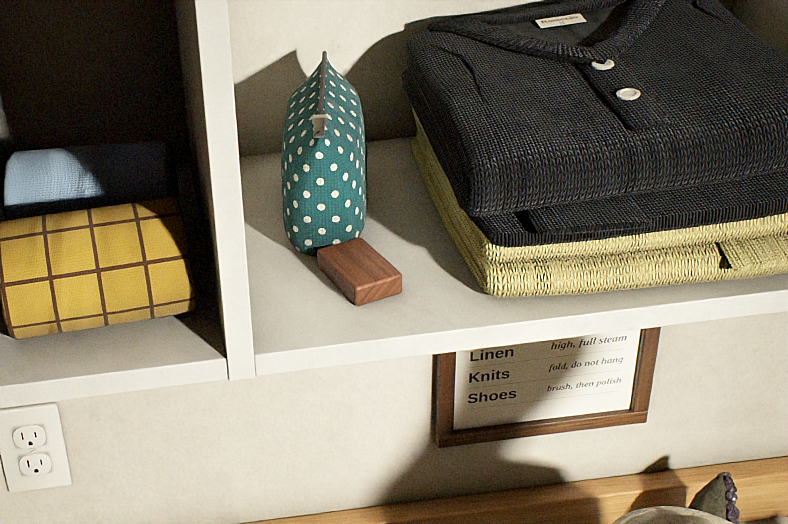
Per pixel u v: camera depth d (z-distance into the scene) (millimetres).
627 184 769
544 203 774
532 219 774
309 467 1252
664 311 789
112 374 771
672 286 805
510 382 1207
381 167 1001
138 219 787
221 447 1225
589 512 1287
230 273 736
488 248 790
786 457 1307
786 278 802
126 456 1218
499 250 787
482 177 767
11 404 776
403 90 1027
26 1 951
